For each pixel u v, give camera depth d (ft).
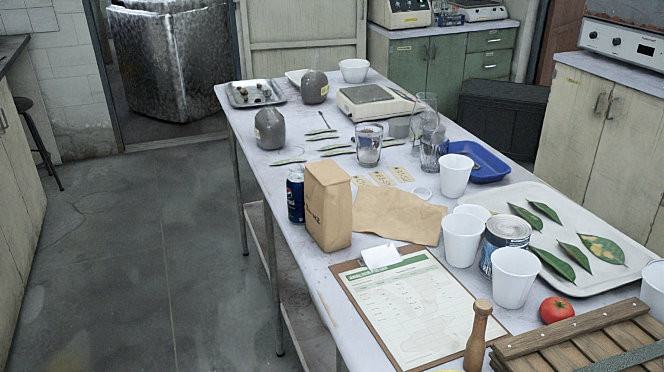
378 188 4.233
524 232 3.273
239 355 6.675
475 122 11.602
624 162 7.550
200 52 13.325
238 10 11.583
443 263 3.583
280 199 4.396
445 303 3.205
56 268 8.349
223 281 7.992
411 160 5.017
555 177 8.978
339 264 3.576
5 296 6.622
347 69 7.000
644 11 7.083
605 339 2.782
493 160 4.799
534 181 4.601
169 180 10.964
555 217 4.036
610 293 3.283
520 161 11.488
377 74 7.541
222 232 9.189
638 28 7.331
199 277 8.088
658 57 7.033
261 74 12.240
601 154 7.928
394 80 11.829
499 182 4.597
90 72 11.147
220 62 14.009
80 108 11.422
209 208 9.922
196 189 10.597
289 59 12.168
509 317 3.109
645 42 7.178
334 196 3.482
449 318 3.090
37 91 10.863
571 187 8.655
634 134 7.304
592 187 8.217
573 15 13.260
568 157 8.599
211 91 14.018
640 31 7.225
